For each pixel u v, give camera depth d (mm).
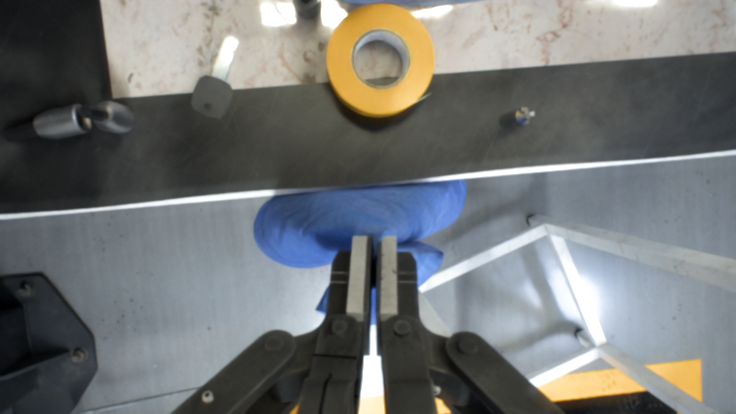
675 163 1465
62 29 317
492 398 135
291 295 1423
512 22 334
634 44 340
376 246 183
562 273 1357
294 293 1423
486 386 138
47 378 1380
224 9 321
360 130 334
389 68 331
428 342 155
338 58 307
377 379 1459
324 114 331
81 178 324
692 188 1474
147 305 1400
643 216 1472
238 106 327
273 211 335
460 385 148
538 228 1315
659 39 341
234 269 1407
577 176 1449
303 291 1425
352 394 140
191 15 320
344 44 306
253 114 329
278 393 154
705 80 346
